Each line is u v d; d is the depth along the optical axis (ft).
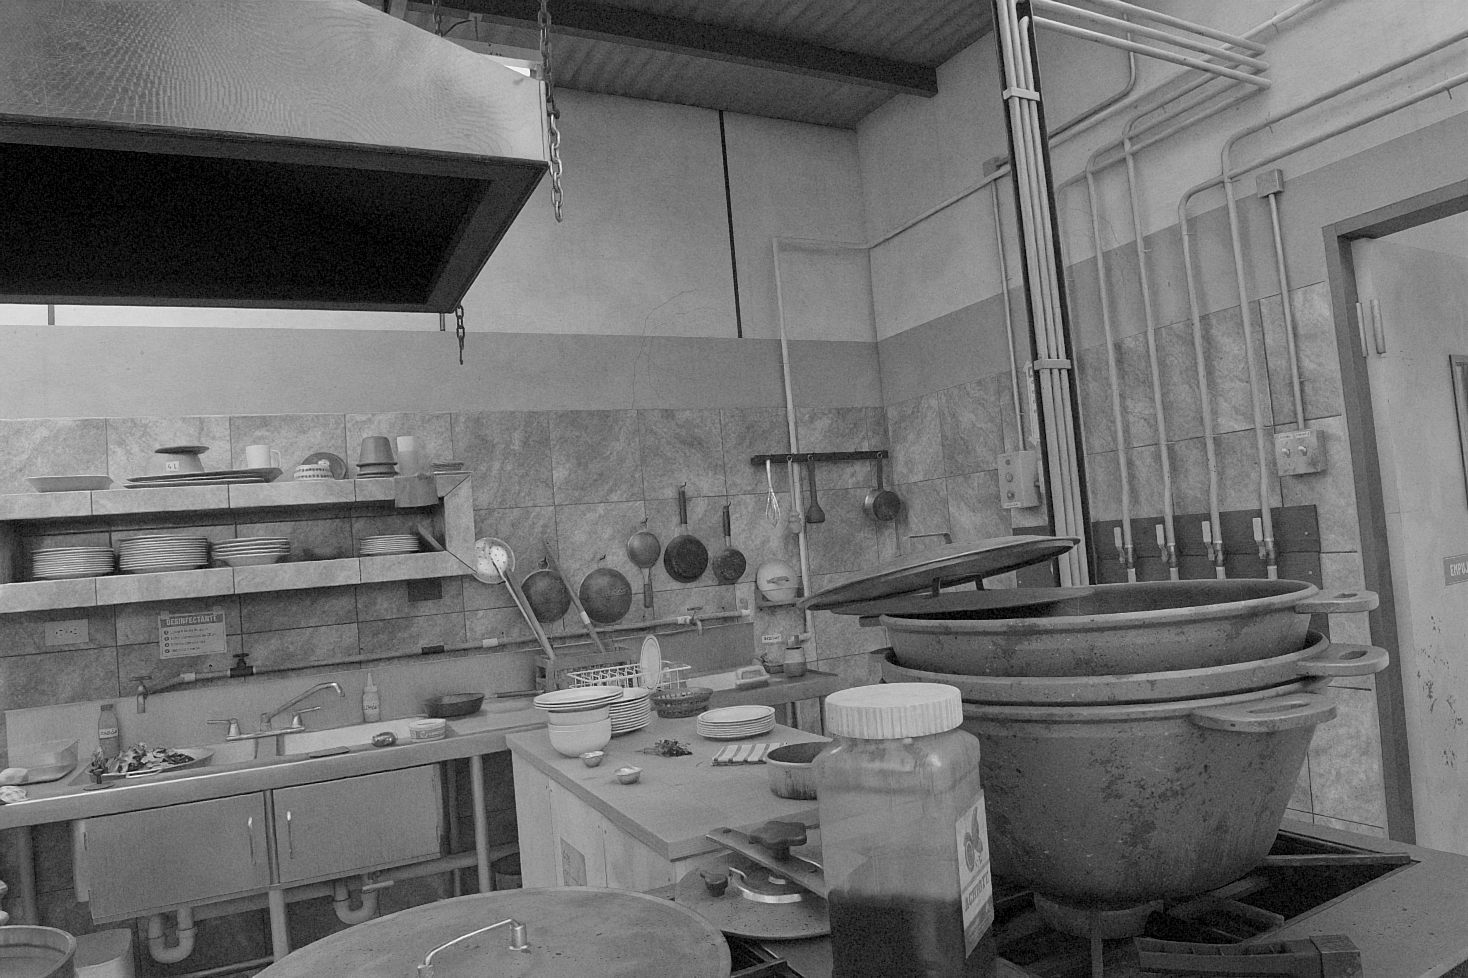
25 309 9.174
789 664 10.709
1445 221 10.678
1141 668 3.673
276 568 8.987
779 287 12.818
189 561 8.795
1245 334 8.313
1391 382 7.611
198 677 9.335
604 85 12.055
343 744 9.772
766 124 13.341
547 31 4.198
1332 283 7.699
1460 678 7.784
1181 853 3.764
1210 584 5.078
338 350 10.356
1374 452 7.614
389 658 10.300
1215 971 3.317
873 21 10.828
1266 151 8.147
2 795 7.244
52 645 8.891
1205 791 3.680
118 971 7.637
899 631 4.426
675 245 12.528
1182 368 9.080
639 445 11.845
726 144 13.016
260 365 9.982
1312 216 7.814
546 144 4.126
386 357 10.582
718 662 12.015
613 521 11.605
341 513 10.205
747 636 12.231
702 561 11.927
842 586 4.867
